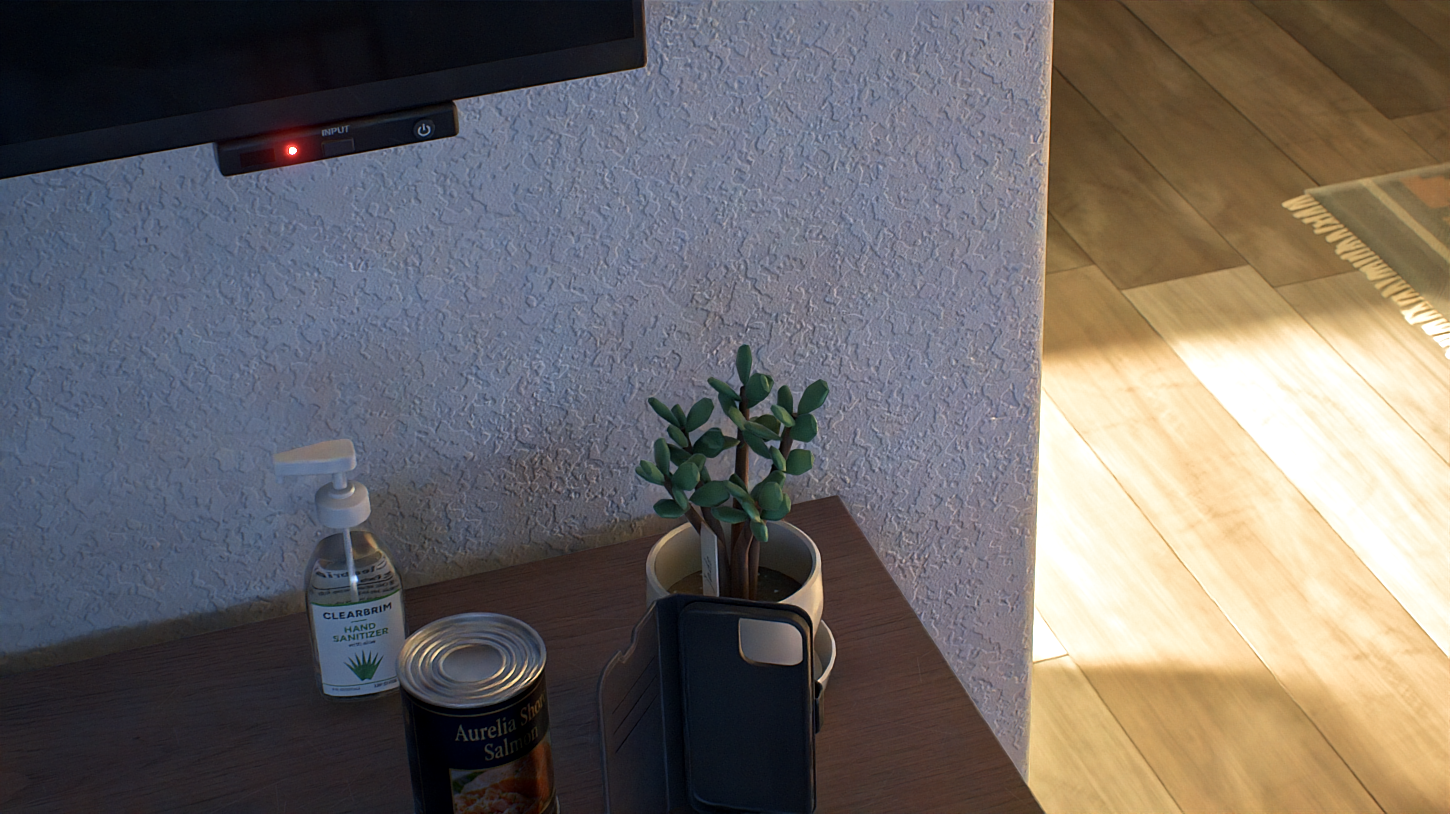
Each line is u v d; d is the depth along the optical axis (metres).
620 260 1.837
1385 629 2.974
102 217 1.703
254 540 1.856
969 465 2.020
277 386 1.802
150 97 1.577
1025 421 2.016
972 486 2.031
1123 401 3.355
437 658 1.622
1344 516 3.146
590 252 1.827
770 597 1.757
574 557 1.897
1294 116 3.954
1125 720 2.861
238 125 1.604
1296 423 3.305
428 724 1.597
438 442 1.863
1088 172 3.834
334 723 1.757
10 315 1.716
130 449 1.790
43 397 1.752
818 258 1.887
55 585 1.824
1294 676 2.912
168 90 1.578
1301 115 3.956
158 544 1.833
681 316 1.875
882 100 1.840
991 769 1.703
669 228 1.837
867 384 1.954
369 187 1.751
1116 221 3.719
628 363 1.880
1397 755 2.804
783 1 1.779
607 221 1.819
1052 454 3.266
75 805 1.699
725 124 1.811
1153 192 3.782
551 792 1.657
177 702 1.779
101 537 1.817
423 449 1.862
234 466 1.822
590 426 1.896
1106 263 3.629
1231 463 3.240
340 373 1.812
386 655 1.757
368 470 1.857
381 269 1.783
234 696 1.782
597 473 1.918
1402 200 3.734
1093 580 3.061
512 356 1.848
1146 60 4.114
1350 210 3.716
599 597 1.859
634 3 1.646
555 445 1.895
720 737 1.649
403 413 1.843
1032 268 1.949
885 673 1.784
